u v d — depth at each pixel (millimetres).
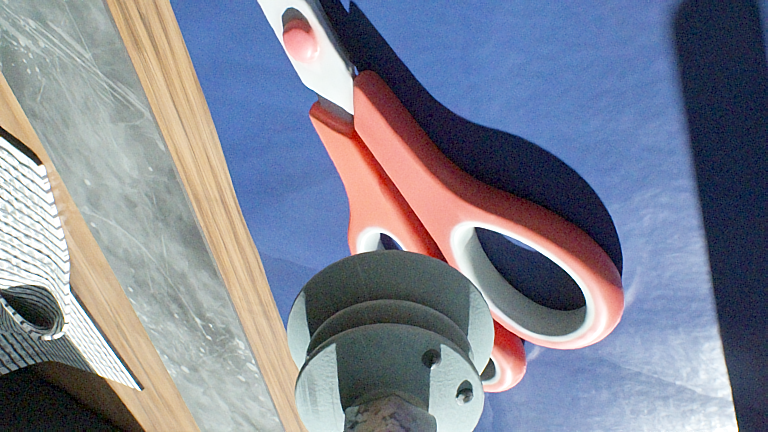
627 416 166
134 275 327
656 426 162
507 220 137
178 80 200
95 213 308
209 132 207
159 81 206
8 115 304
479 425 211
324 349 74
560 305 157
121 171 263
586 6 111
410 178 146
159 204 260
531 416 192
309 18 140
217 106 194
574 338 146
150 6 186
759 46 99
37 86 262
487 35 124
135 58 207
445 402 76
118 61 214
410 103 148
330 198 187
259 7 158
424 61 138
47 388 650
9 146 320
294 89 169
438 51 134
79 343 480
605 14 110
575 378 170
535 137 133
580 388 171
